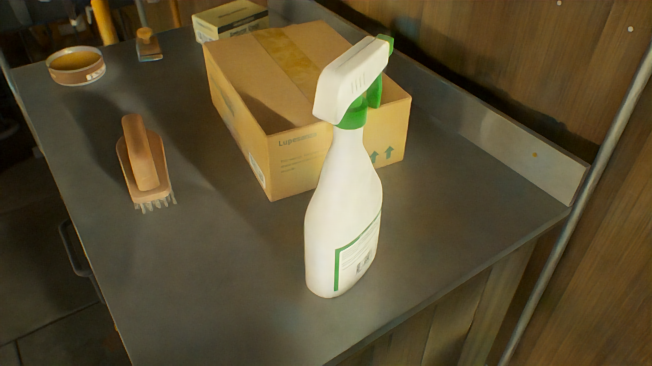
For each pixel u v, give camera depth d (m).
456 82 0.821
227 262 0.586
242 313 0.534
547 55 0.668
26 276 1.641
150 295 0.549
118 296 0.548
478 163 0.732
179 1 1.863
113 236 0.614
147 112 0.822
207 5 1.634
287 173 0.640
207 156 0.736
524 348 0.945
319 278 0.524
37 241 1.756
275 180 0.638
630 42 0.571
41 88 0.875
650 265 0.660
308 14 1.028
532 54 0.685
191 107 0.835
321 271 0.514
